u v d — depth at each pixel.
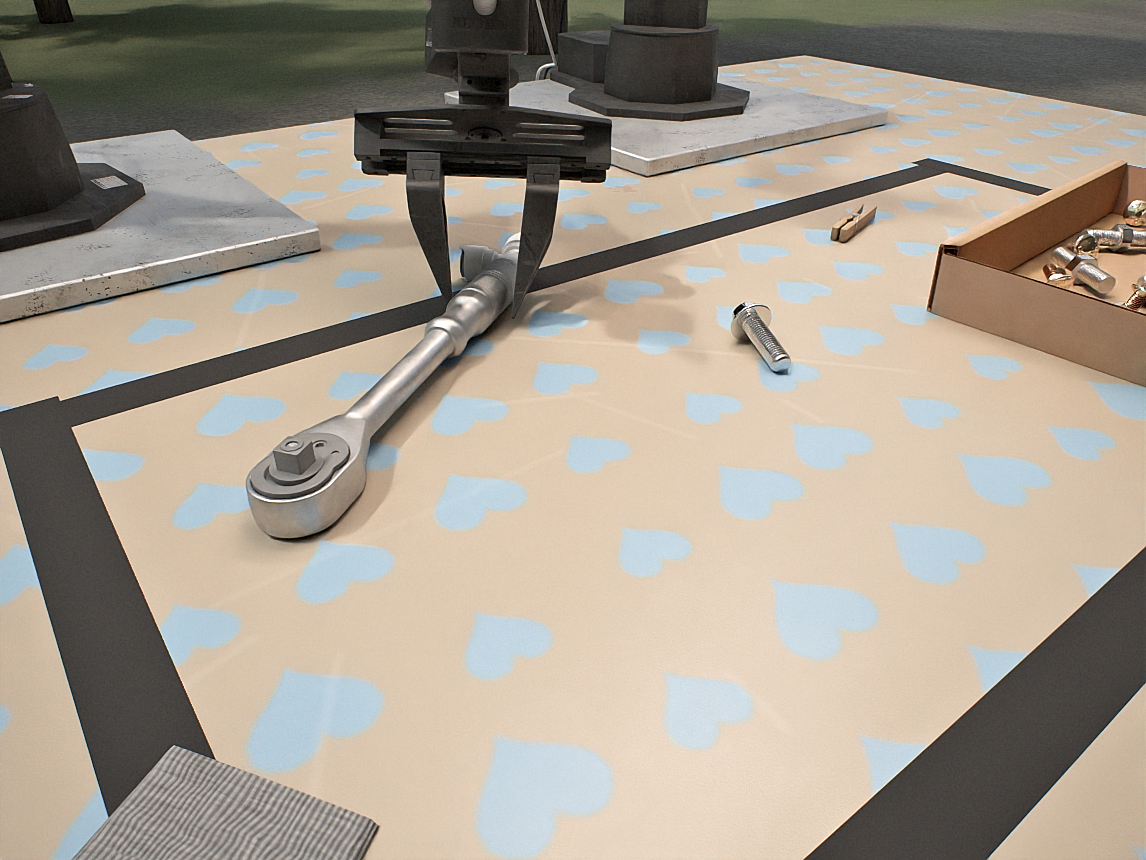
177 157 0.755
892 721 0.264
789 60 1.340
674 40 0.887
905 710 0.267
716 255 0.605
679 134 0.840
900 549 0.334
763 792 0.242
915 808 0.238
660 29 0.905
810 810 0.238
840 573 0.322
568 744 0.256
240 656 0.284
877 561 0.327
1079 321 0.456
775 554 0.331
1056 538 0.340
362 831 0.228
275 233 0.587
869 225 0.664
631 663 0.283
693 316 0.517
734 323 0.476
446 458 0.385
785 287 0.556
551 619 0.300
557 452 0.390
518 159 0.484
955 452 0.392
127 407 0.420
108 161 0.743
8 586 0.311
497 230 0.646
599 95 0.957
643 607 0.305
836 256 0.606
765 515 0.351
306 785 0.243
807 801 0.240
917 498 0.362
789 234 0.644
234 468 0.377
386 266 0.582
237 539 0.335
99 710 0.264
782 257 0.603
